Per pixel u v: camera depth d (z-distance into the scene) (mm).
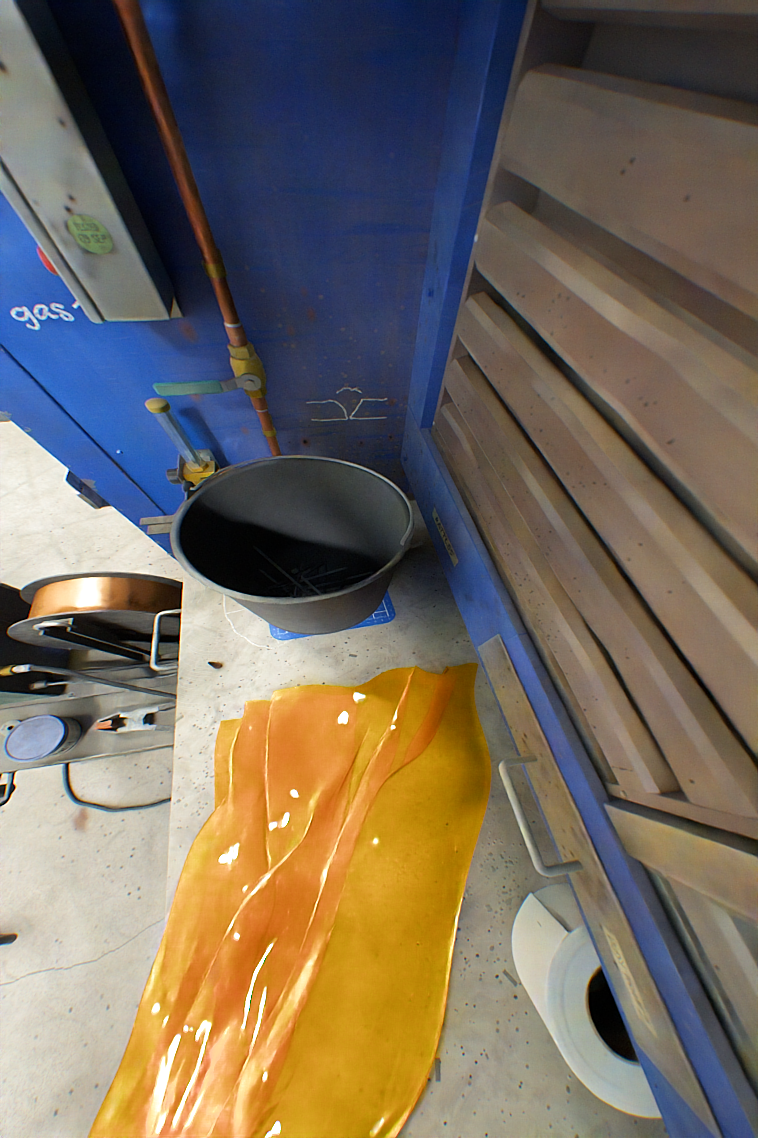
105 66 272
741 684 187
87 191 276
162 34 263
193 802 522
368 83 298
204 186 338
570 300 245
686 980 250
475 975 440
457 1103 387
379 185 356
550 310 265
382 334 495
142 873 1129
